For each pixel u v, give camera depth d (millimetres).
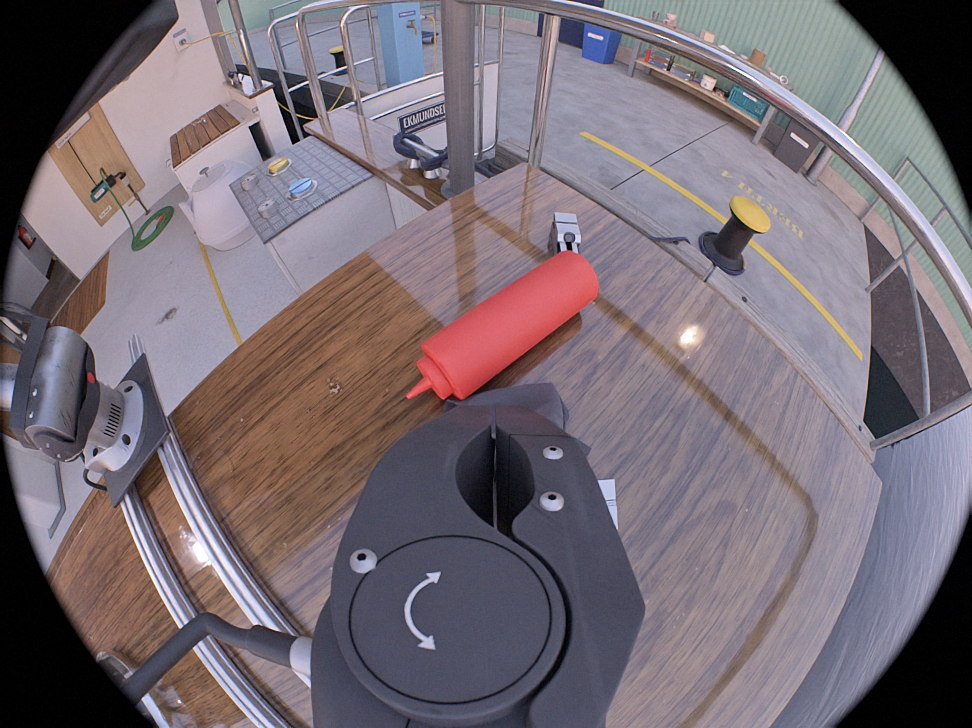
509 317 261
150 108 1188
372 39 1447
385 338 313
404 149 703
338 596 51
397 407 284
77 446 138
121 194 1423
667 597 217
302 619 199
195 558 205
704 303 348
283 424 271
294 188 736
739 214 1243
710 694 168
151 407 239
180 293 1334
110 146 1077
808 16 1093
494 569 60
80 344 162
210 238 1321
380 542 65
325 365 298
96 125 844
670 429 283
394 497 79
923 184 1184
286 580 212
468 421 124
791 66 1729
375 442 270
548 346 315
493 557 63
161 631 158
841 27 882
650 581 224
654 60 2584
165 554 199
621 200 1445
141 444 220
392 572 58
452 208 396
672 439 278
